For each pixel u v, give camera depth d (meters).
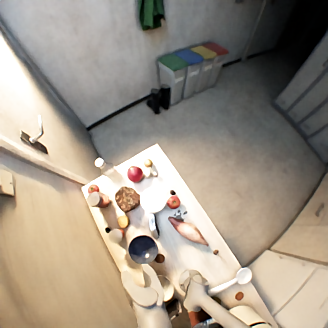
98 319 0.242
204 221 0.557
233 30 1.392
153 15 0.792
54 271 0.247
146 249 0.527
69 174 0.602
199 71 1.470
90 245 0.455
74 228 0.432
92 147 1.479
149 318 0.177
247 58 2.076
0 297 0.111
